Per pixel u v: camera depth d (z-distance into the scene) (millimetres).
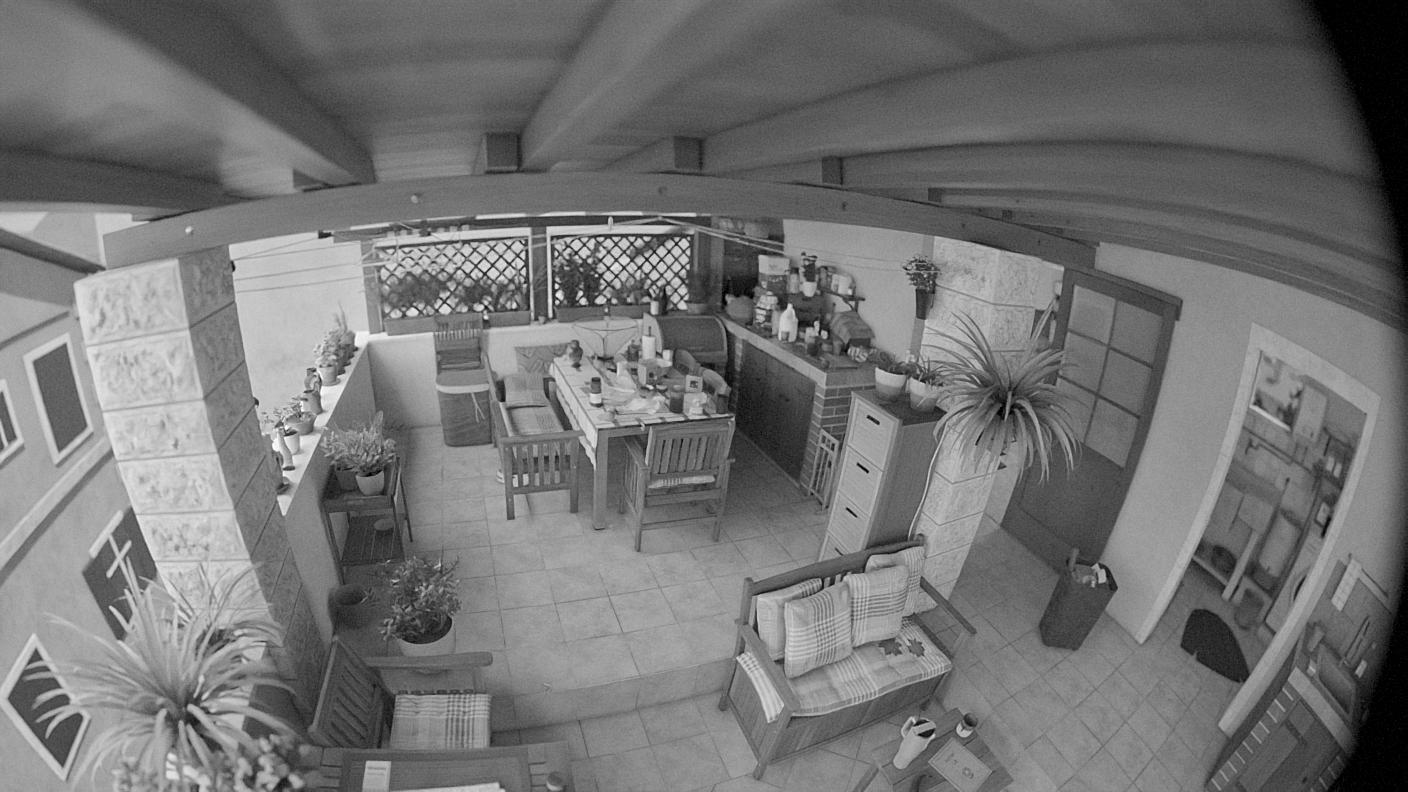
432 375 5297
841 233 4282
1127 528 2101
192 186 1563
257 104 679
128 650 1402
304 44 681
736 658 2403
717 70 928
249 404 2019
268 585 1880
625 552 3534
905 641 2259
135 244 1565
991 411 1893
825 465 3919
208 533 1781
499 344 5282
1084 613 1954
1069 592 2016
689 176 1798
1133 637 1909
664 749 2417
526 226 5065
